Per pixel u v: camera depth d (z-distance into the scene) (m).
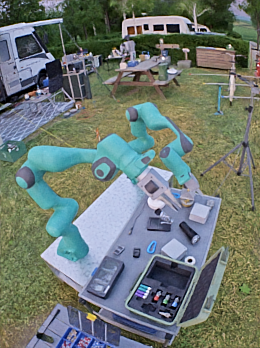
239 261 1.543
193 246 1.092
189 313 0.661
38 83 6.660
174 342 1.123
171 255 1.016
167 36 7.644
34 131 4.059
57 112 4.756
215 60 6.915
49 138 3.706
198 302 0.649
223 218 1.918
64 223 1.106
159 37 7.800
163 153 1.095
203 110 3.968
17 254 1.819
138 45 8.490
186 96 4.674
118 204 1.681
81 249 1.303
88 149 0.932
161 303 0.811
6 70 5.212
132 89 5.501
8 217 2.241
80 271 1.245
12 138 3.985
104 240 1.424
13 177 2.868
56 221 1.086
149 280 0.889
